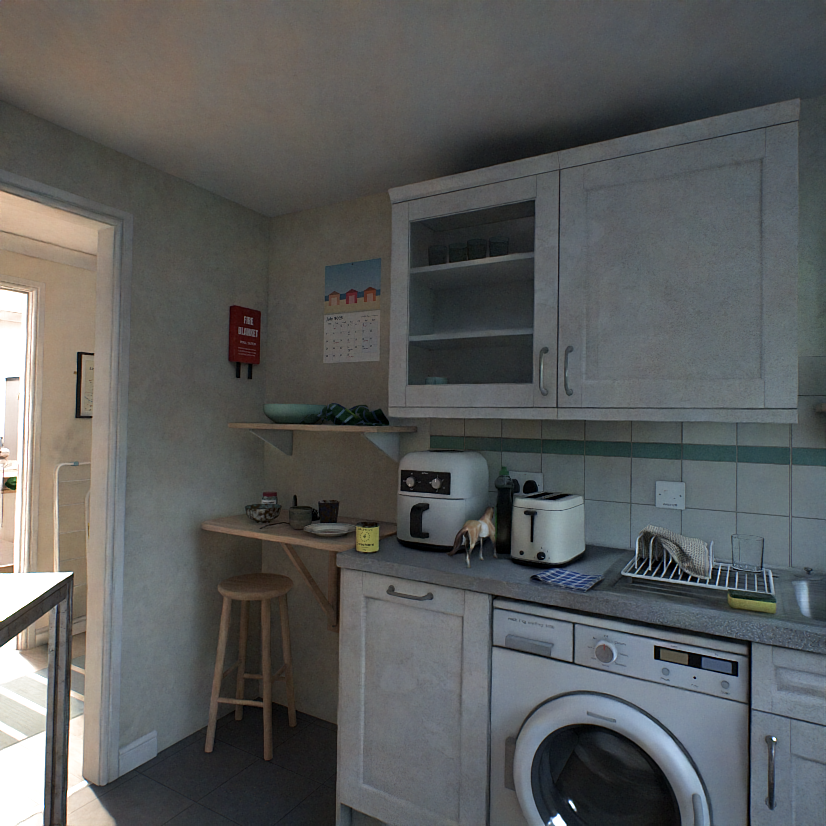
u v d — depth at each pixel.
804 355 1.685
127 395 2.131
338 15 1.379
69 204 1.949
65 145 1.950
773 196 1.460
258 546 2.729
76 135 1.982
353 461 2.493
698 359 1.537
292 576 2.650
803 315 1.688
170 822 1.880
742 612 1.274
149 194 2.224
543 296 1.755
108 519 2.081
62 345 3.409
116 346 2.095
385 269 2.436
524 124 1.871
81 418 3.508
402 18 1.386
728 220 1.510
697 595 1.421
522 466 2.100
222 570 2.542
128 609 2.157
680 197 1.570
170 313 2.308
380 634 1.708
